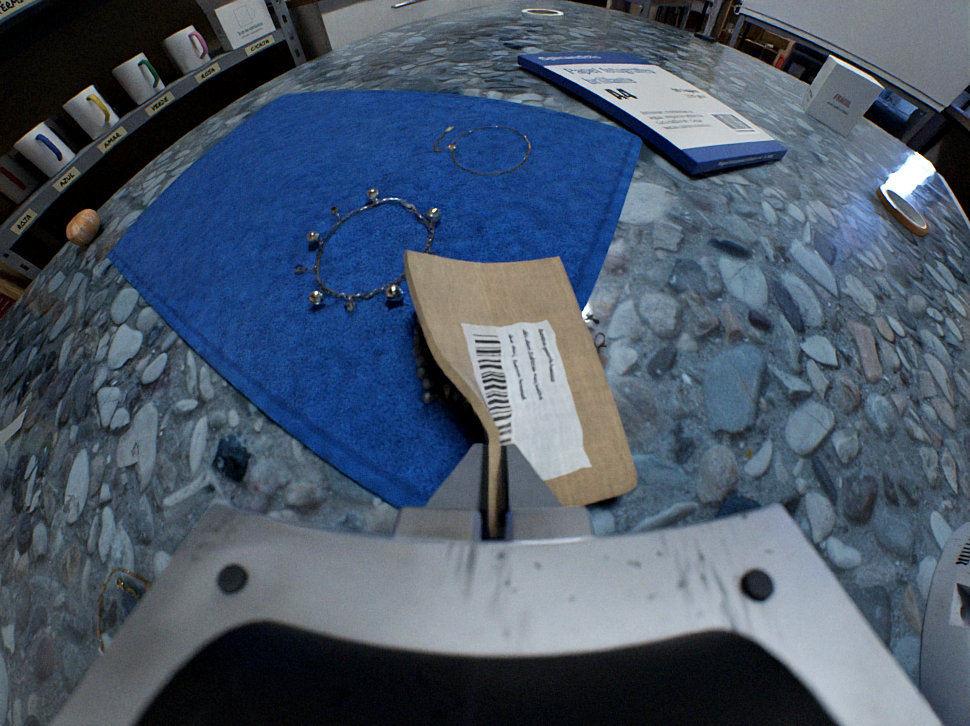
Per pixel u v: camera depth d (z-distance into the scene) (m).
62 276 0.261
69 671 0.082
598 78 0.286
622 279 0.182
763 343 0.159
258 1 0.415
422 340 0.162
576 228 0.195
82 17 0.292
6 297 0.328
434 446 0.145
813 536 0.110
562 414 0.139
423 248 0.194
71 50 0.316
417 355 0.160
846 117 0.289
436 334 0.129
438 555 0.050
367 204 0.217
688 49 0.450
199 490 0.141
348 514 0.137
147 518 0.133
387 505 0.138
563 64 0.308
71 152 0.342
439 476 0.139
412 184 0.223
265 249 0.207
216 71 0.460
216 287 0.197
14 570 0.105
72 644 0.090
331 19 0.501
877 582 0.089
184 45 0.385
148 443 0.153
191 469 0.146
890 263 0.186
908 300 0.166
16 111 0.293
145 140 0.613
